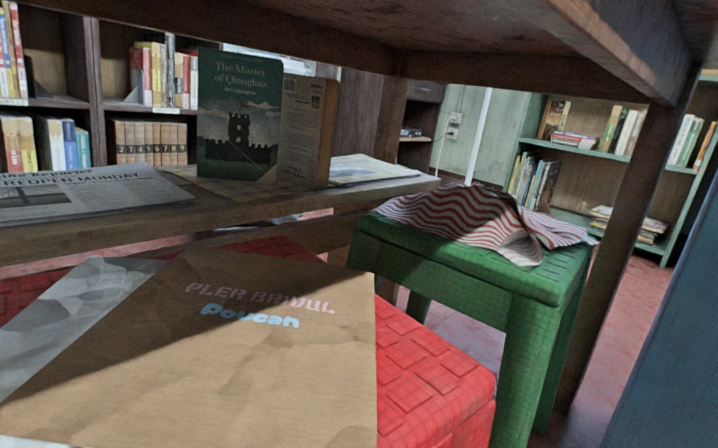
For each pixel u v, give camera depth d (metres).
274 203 0.567
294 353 0.268
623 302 1.431
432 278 0.544
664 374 0.460
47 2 0.490
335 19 0.706
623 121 2.008
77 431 0.191
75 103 1.334
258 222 1.395
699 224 0.460
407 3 0.507
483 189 0.588
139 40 1.660
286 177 0.690
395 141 1.075
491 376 0.284
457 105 2.746
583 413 0.857
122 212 0.448
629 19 0.263
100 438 0.189
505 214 0.594
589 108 2.209
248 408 0.219
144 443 0.190
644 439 0.484
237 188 0.605
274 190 0.622
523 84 0.814
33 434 0.186
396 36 0.803
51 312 0.276
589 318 0.782
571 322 0.688
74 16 1.339
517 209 0.590
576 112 2.255
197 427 0.203
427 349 0.297
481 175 2.700
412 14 0.570
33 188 0.467
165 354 0.250
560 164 2.275
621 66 0.301
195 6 0.616
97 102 1.378
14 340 0.245
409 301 0.905
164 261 0.370
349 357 0.274
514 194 2.294
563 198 2.366
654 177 0.680
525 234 0.554
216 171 0.632
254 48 0.710
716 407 0.433
